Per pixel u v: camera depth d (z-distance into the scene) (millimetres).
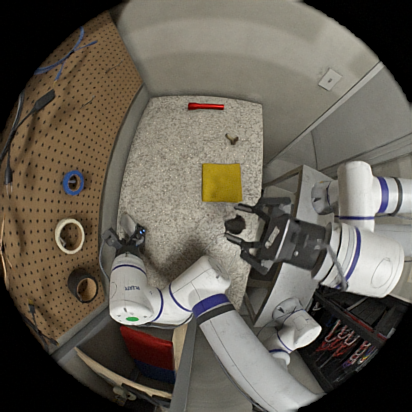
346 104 679
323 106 402
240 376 91
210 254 500
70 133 184
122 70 248
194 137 522
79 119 195
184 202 509
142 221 504
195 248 500
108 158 374
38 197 123
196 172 515
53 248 166
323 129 1202
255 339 159
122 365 251
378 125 368
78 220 270
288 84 370
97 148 308
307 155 1447
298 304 533
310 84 316
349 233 118
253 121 528
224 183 503
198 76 423
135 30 118
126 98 352
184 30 173
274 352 307
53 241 169
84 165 271
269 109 576
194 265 297
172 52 278
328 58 139
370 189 148
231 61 324
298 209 623
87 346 139
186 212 507
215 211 508
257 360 112
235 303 488
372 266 75
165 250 499
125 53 199
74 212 253
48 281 118
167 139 522
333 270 115
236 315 209
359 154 723
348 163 186
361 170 160
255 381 73
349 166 184
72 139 198
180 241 501
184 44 243
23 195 74
